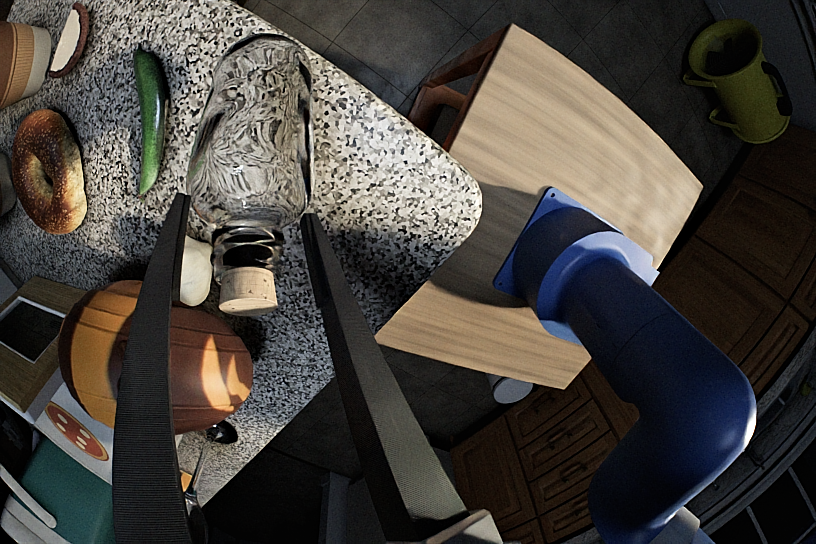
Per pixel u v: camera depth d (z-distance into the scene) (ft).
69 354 0.382
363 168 0.596
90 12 0.335
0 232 0.526
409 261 0.694
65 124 0.429
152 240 0.623
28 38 0.242
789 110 1.700
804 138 2.006
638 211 1.091
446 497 0.184
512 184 1.024
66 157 0.445
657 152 0.976
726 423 0.348
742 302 2.579
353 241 0.664
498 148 0.966
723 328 2.696
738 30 1.841
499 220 1.082
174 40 0.430
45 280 0.626
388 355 4.756
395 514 0.174
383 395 0.221
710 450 0.356
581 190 1.043
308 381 0.848
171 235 0.210
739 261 2.808
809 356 1.548
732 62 2.081
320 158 0.580
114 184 0.548
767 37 1.684
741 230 2.914
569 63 0.834
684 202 1.079
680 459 0.402
